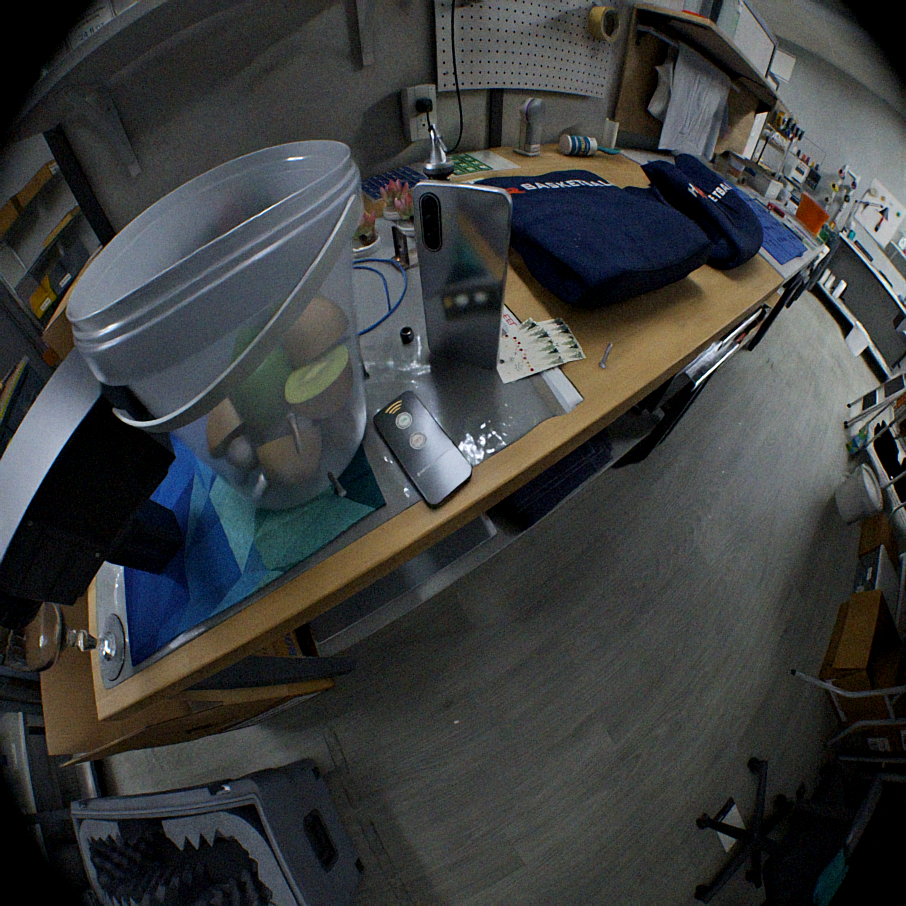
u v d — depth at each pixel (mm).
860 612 711
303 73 360
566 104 667
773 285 480
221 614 214
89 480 102
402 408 293
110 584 208
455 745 858
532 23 425
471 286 248
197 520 246
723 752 747
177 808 389
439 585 903
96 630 182
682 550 1122
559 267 344
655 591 1060
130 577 213
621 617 1028
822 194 1845
